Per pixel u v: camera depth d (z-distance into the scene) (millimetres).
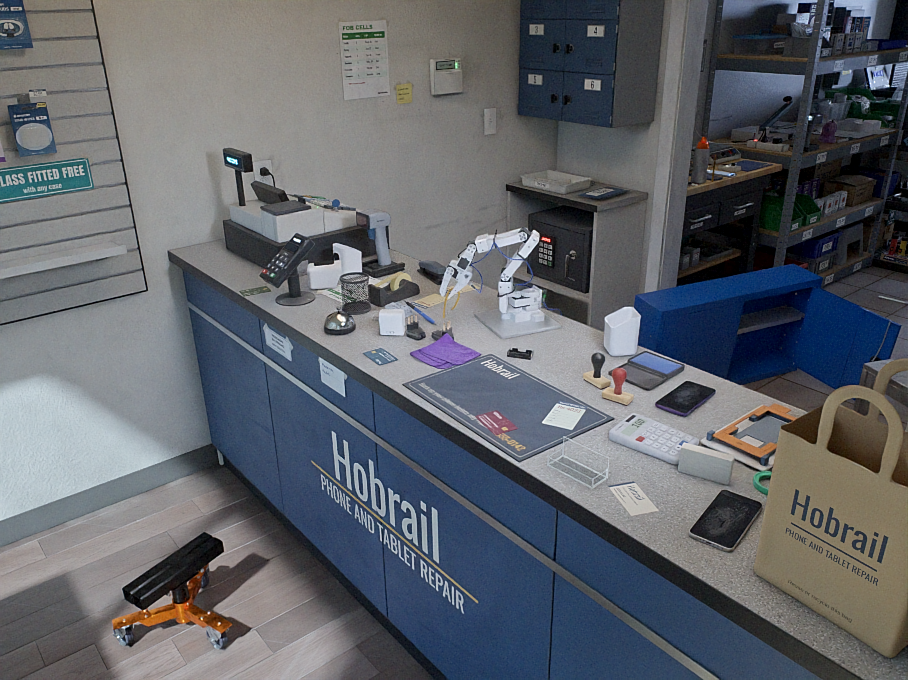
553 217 3549
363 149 3075
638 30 3049
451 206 3459
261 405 2490
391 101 3088
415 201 3322
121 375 2736
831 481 997
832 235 4691
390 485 1924
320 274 2269
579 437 1503
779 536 1089
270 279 2127
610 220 3312
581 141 3639
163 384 2848
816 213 4458
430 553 1856
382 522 2019
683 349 3341
